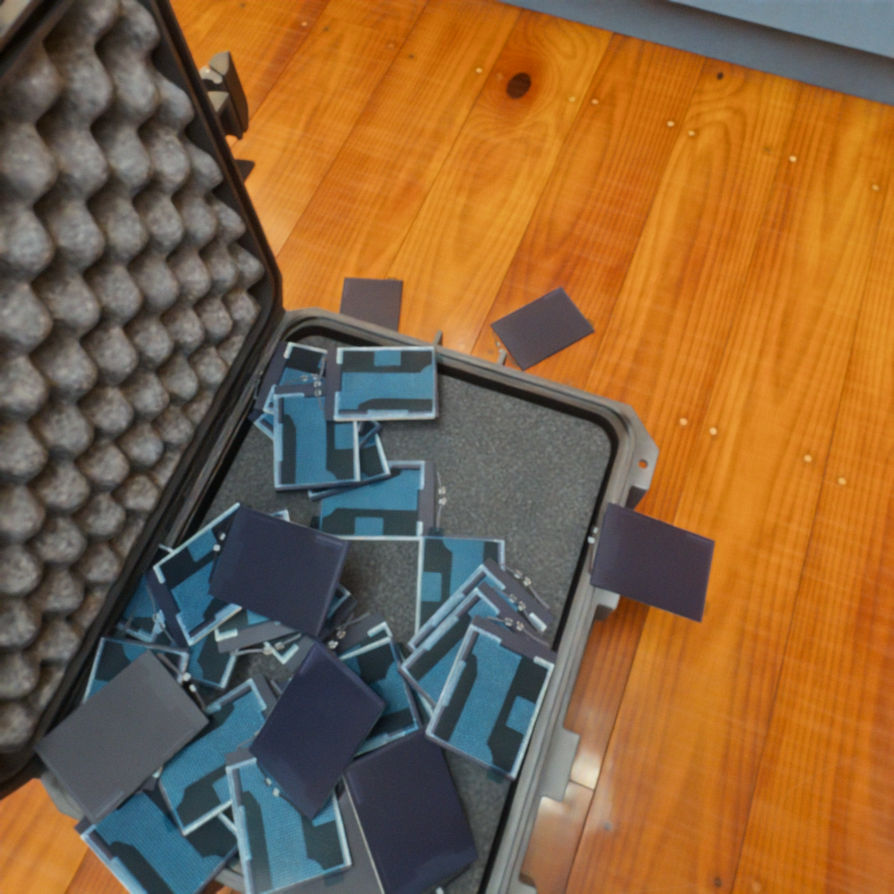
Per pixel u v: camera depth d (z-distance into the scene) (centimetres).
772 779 60.4
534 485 57.6
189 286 49.3
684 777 60.5
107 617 50.6
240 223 51.8
